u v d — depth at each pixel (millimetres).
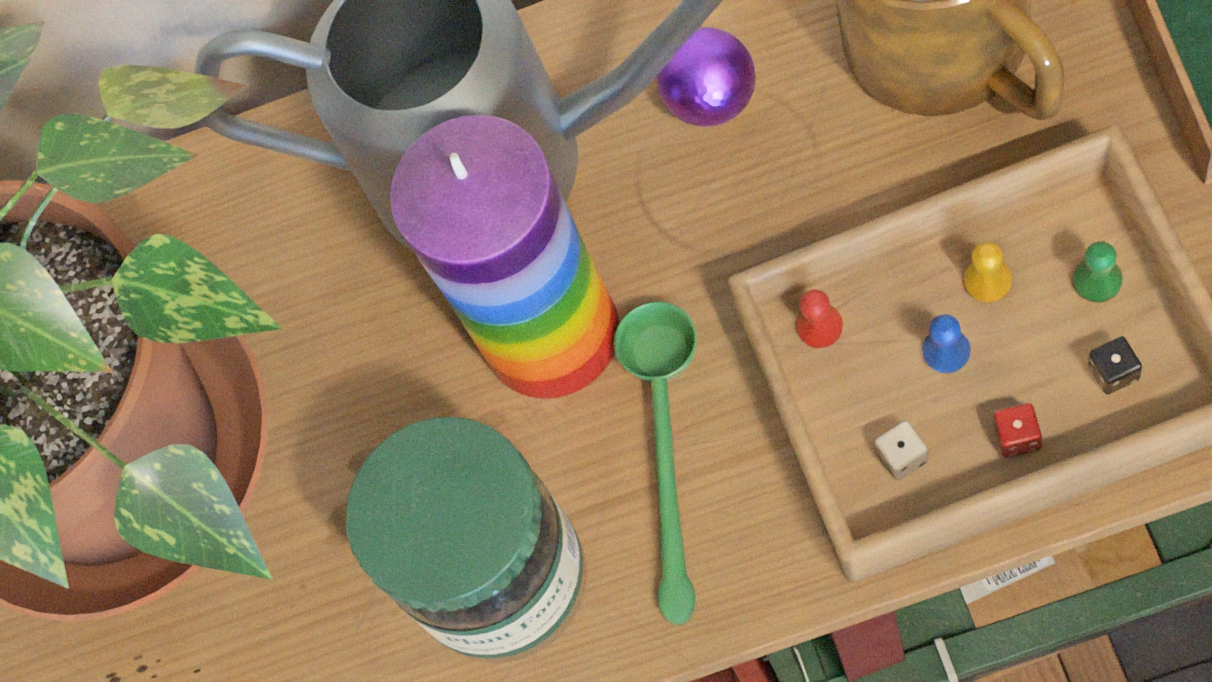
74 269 788
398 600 728
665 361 839
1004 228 826
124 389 764
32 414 766
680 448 826
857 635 1025
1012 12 776
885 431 804
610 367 845
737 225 858
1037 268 817
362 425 858
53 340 648
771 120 873
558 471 833
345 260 889
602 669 798
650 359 841
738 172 867
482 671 807
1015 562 785
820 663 1119
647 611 803
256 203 909
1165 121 837
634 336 842
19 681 845
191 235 909
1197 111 804
